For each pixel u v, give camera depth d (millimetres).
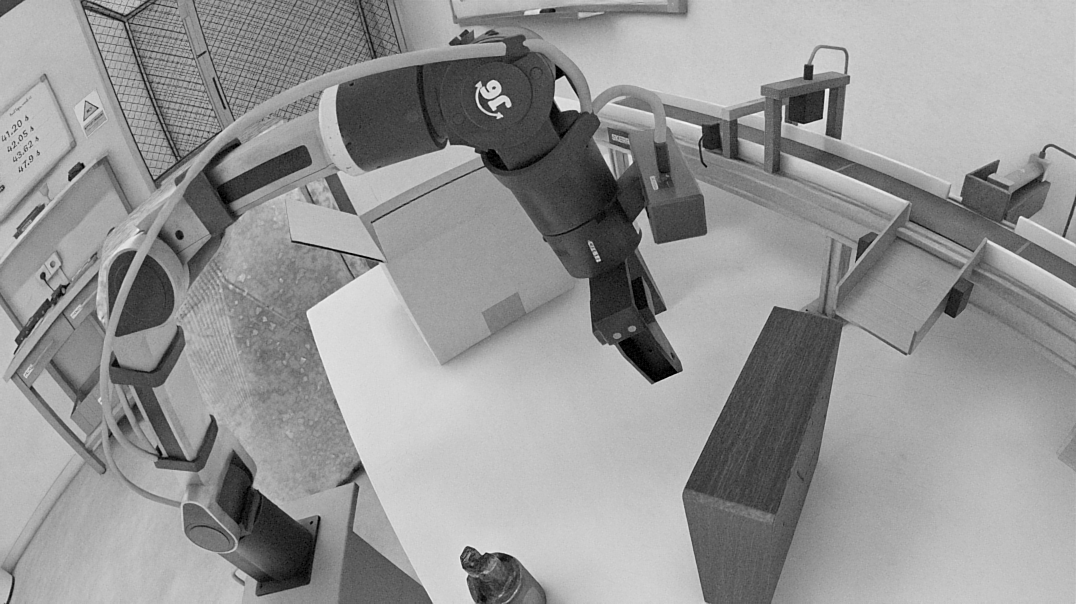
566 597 361
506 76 186
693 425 452
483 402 472
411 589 640
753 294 559
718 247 618
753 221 657
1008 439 443
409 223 354
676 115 567
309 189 842
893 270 397
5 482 845
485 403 471
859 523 396
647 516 400
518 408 466
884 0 470
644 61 813
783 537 303
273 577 427
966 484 415
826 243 464
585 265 295
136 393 212
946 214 412
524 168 226
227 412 869
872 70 555
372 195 470
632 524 396
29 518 1057
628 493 412
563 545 385
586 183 254
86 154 724
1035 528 390
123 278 144
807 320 304
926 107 543
